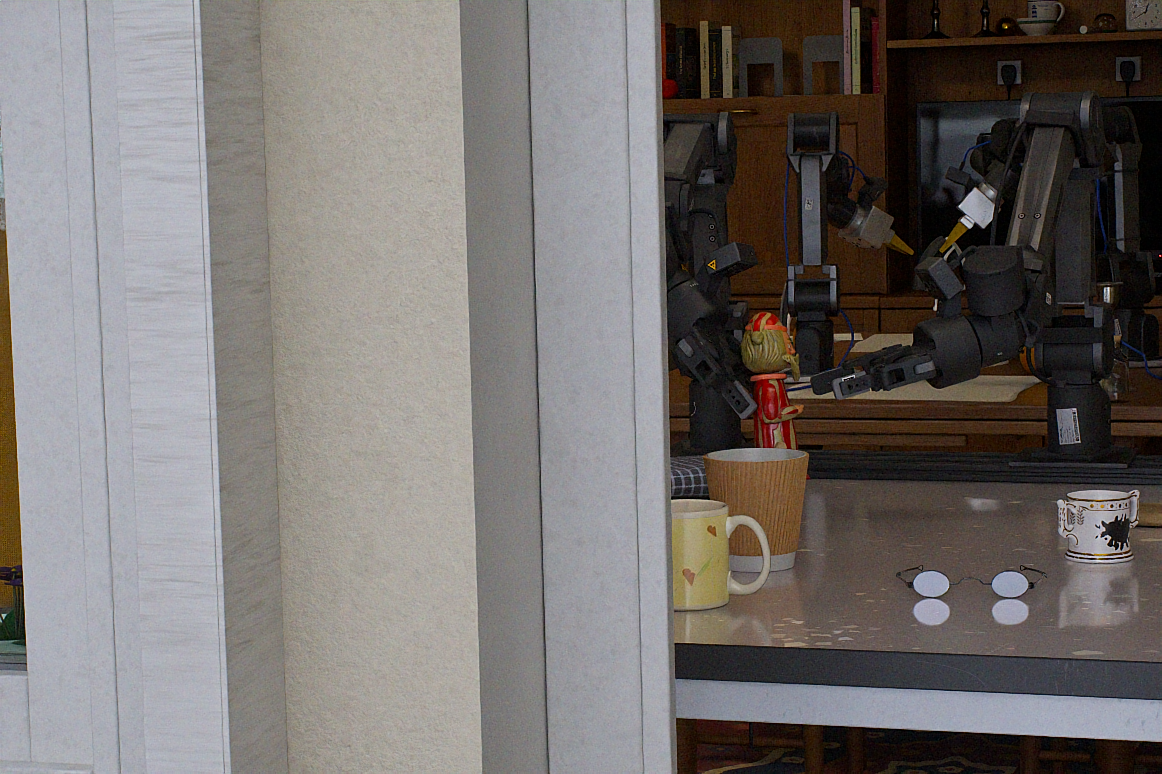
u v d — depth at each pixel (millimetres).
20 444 1565
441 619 1473
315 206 1468
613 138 1538
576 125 1544
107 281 1515
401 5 1441
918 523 2774
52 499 1563
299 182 1469
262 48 1467
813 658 2144
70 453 1556
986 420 3908
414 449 1467
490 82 1484
